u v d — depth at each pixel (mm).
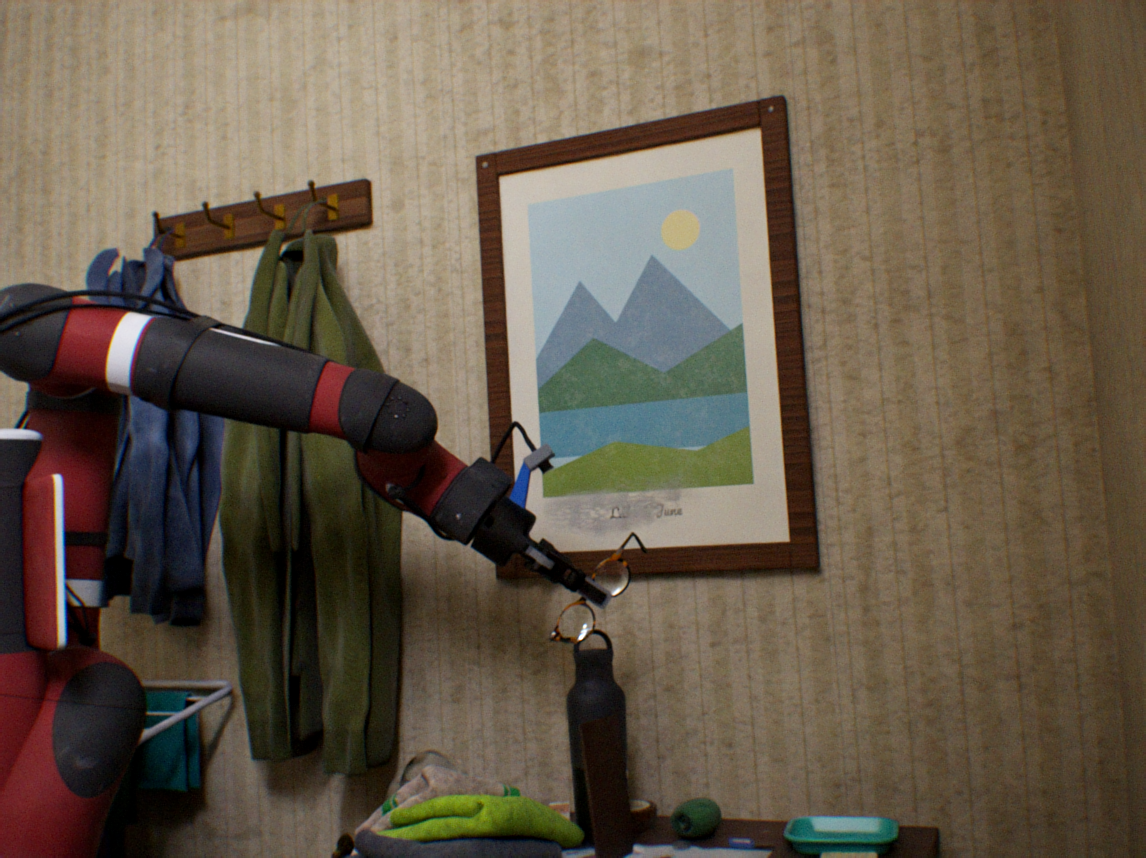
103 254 1731
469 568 1634
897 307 1428
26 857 1024
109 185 1941
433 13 1715
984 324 1388
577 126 1612
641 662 1526
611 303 1563
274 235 1621
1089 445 1335
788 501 1442
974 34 1413
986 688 1361
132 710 1124
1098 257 1027
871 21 1463
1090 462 1333
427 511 1315
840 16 1479
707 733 1486
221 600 1796
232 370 1171
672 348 1525
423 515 1300
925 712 1385
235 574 1594
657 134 1542
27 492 1087
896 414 1420
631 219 1559
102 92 1962
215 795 1777
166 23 1917
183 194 1877
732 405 1488
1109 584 1317
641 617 1530
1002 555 1364
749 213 1496
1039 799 1330
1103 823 1301
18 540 1085
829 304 1461
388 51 1741
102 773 1076
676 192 1537
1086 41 879
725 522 1482
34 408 1313
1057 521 1343
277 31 1825
